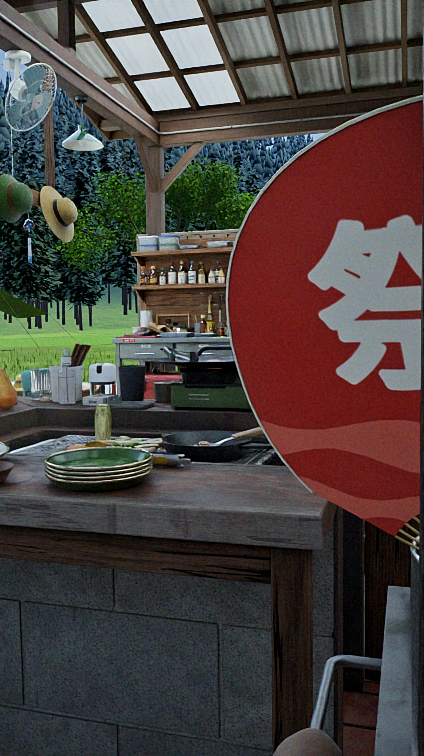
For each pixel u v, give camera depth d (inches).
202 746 47.94
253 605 46.08
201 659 47.47
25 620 51.36
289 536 34.34
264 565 35.86
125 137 257.91
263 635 46.03
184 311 242.80
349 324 11.68
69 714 51.05
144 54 217.75
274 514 34.52
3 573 51.61
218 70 221.04
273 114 231.44
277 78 227.27
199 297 240.82
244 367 13.53
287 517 34.30
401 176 9.85
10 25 152.74
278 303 12.24
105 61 223.12
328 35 204.04
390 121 9.53
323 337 12.12
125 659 49.17
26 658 51.59
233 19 196.34
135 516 36.71
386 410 12.23
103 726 50.11
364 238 10.68
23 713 52.03
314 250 11.27
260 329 12.78
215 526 35.44
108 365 85.66
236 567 36.32
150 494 38.70
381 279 10.90
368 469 13.21
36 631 51.15
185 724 48.19
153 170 241.43
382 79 224.39
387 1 188.81
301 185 10.77
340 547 45.88
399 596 23.92
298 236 11.30
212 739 47.85
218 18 196.56
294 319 12.24
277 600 35.39
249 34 205.08
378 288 11.02
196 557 36.93
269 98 238.00
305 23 199.32
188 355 80.58
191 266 240.81
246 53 214.20
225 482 41.33
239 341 13.23
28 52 159.99
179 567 37.26
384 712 16.86
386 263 10.71
